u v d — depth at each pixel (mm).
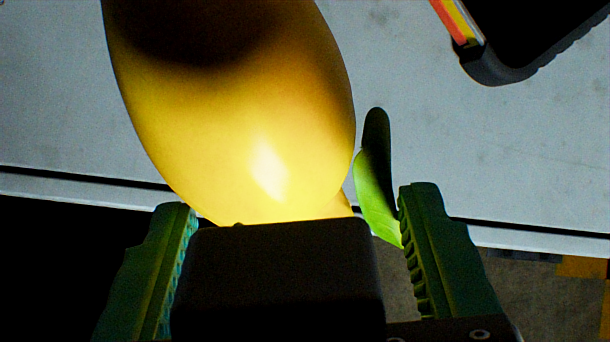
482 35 494
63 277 1348
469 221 551
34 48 469
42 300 1340
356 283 151
